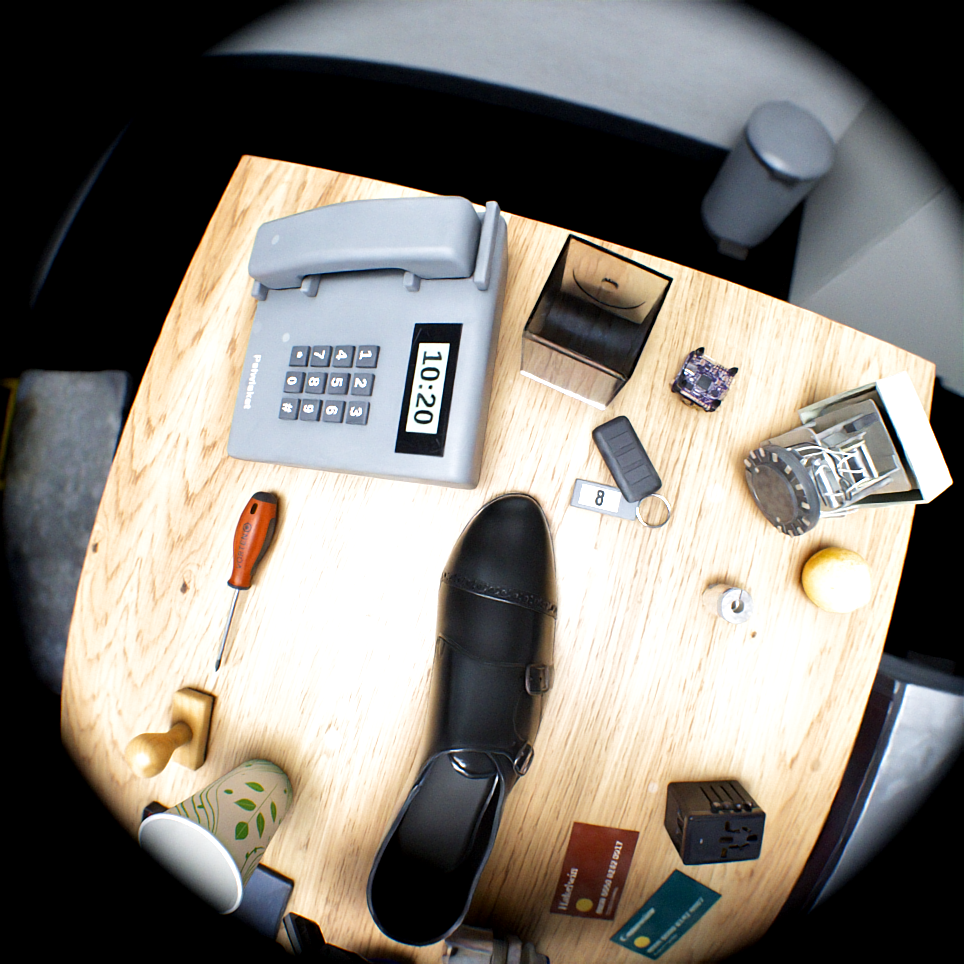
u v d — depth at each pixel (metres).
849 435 0.317
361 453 0.306
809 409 0.350
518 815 0.335
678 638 0.348
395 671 0.345
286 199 0.383
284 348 0.337
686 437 0.363
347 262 0.292
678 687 0.345
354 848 0.331
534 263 0.377
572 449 0.362
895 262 0.908
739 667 0.346
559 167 1.410
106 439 0.968
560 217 1.392
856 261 0.959
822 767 0.338
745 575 0.353
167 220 1.393
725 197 1.235
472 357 0.294
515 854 0.331
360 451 0.306
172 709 0.324
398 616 0.349
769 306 0.375
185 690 0.333
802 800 0.335
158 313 1.359
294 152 1.415
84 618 0.346
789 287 1.303
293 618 0.348
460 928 0.306
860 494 0.291
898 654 1.266
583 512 0.357
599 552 0.354
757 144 1.032
